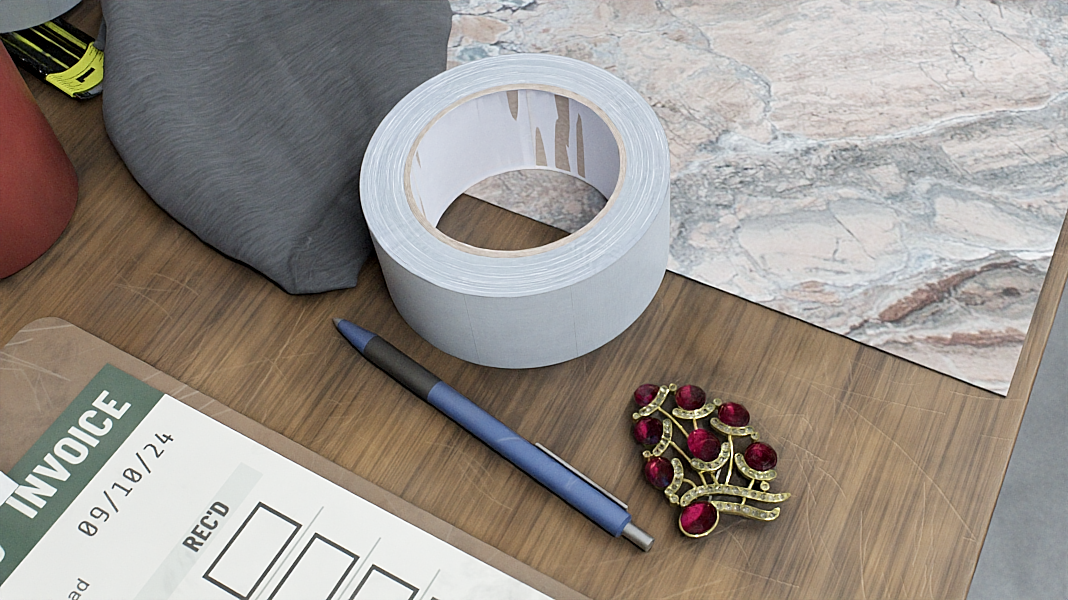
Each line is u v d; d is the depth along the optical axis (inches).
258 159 20.19
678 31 22.25
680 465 16.96
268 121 20.57
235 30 21.81
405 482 17.18
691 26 22.31
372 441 17.57
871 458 17.22
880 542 16.50
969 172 20.15
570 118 19.11
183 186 19.65
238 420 17.69
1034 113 20.88
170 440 17.48
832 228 19.55
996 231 19.43
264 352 18.49
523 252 17.04
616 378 18.08
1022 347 18.23
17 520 16.81
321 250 19.16
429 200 19.22
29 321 18.92
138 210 20.16
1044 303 18.67
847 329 18.43
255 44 21.66
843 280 18.95
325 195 19.65
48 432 17.61
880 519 16.69
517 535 16.68
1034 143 20.49
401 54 20.82
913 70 21.53
